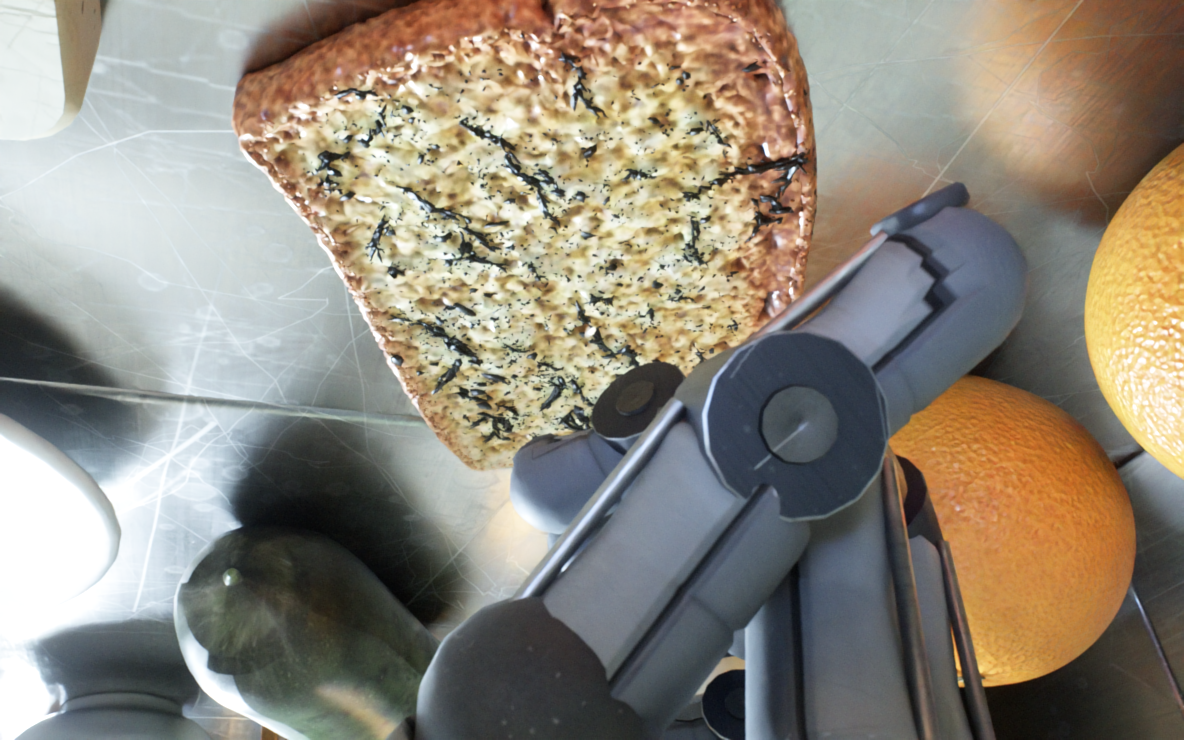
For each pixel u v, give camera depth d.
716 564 0.083
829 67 0.165
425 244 0.175
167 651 0.358
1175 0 0.160
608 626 0.085
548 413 0.222
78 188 0.173
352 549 0.301
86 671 0.367
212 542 0.270
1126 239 0.173
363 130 0.154
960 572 0.204
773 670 0.090
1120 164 0.191
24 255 0.185
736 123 0.161
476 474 0.269
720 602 0.084
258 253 0.190
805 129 0.163
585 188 0.169
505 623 0.086
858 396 0.086
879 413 0.086
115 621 0.331
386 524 0.289
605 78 0.151
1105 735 0.293
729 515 0.085
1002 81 0.171
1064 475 0.207
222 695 0.255
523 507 0.136
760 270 0.191
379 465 0.261
